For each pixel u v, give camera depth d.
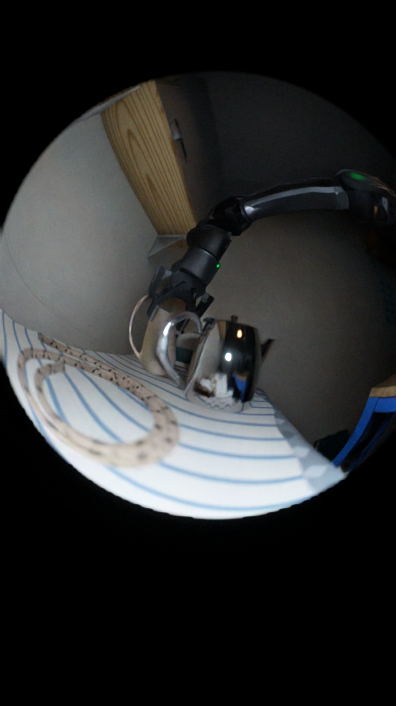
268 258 0.782
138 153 0.188
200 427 0.097
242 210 0.249
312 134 0.401
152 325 0.264
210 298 0.314
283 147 0.712
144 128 0.117
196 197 0.753
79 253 0.208
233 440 0.079
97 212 0.222
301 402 0.465
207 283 0.281
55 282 0.154
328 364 0.512
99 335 0.293
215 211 0.277
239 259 0.801
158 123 0.112
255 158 0.933
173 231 0.470
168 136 0.156
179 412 0.120
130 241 0.370
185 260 0.258
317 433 0.346
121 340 0.382
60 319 0.170
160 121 0.108
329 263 0.724
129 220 0.340
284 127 0.474
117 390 0.114
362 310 0.571
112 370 0.149
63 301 0.180
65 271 0.178
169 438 0.058
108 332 0.327
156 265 0.534
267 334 0.625
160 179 0.275
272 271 0.747
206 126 0.512
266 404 0.183
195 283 0.286
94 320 0.277
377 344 0.454
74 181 0.110
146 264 0.472
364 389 0.366
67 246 0.170
